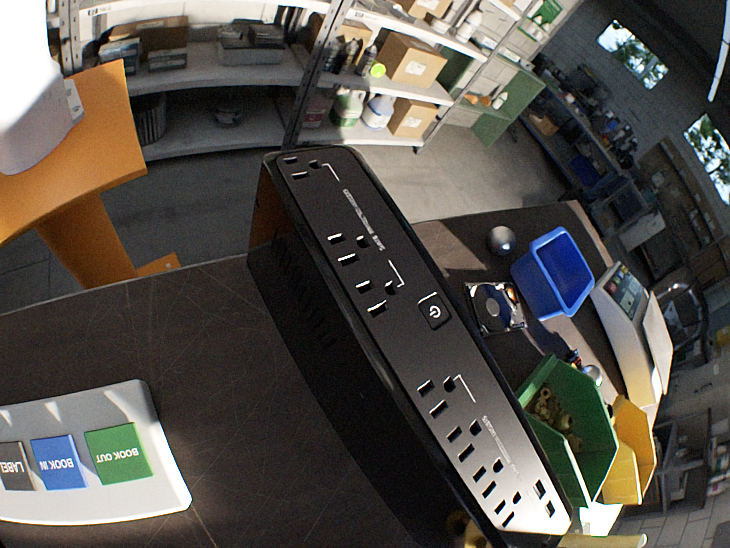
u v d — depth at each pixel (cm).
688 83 237.1
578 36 390.5
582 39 386.6
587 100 414.9
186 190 121.9
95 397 13.4
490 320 34.7
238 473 17.8
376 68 138.0
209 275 24.4
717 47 99.7
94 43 68.0
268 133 142.8
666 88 283.2
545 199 276.1
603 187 418.6
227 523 15.2
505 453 13.0
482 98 221.9
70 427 11.2
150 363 18.8
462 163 230.0
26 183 18.3
